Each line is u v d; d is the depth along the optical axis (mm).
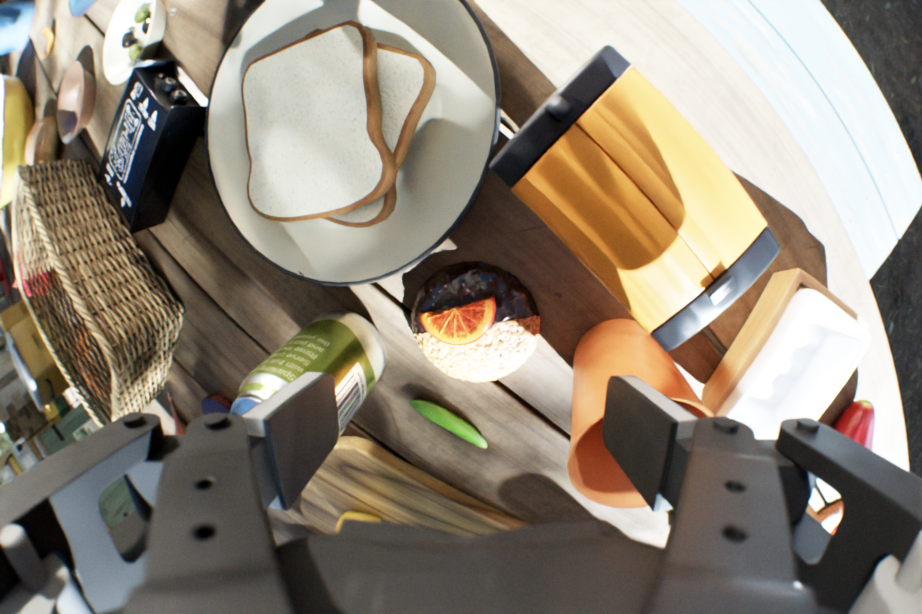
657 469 68
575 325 244
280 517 433
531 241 225
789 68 347
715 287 73
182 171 232
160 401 380
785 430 53
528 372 264
